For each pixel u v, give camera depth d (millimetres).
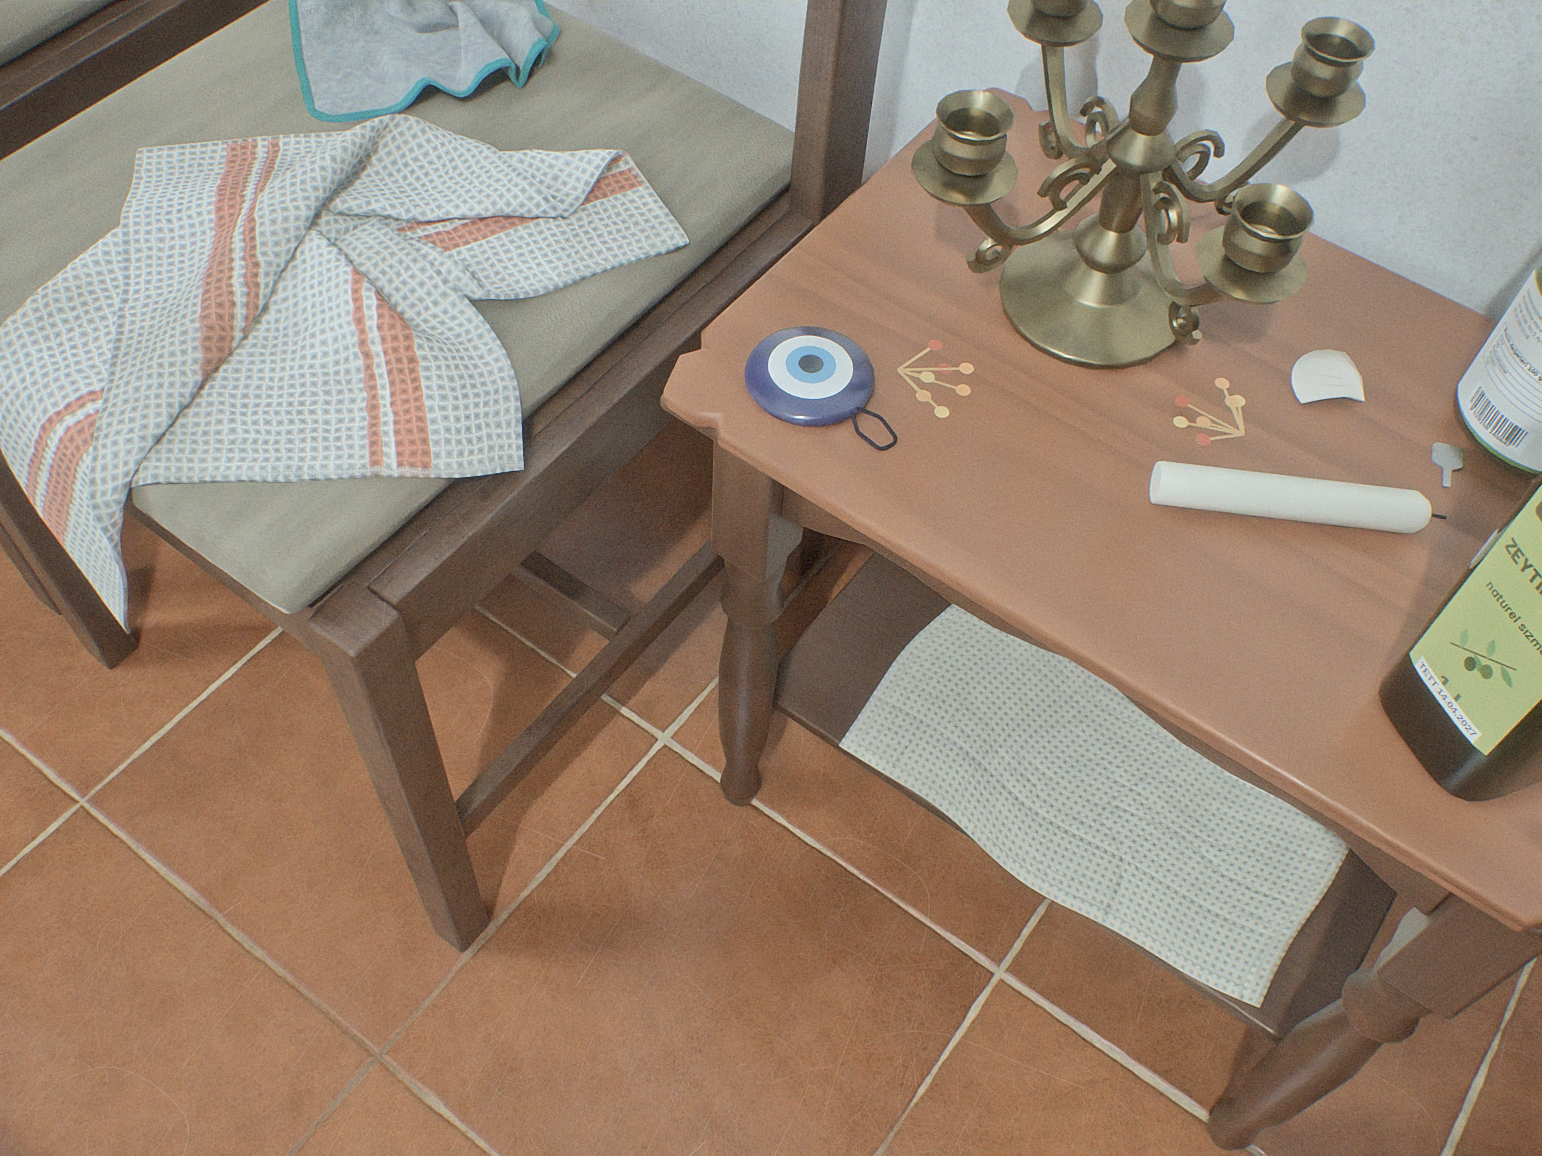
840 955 1106
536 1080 1041
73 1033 1044
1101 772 1055
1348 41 727
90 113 899
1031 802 1038
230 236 801
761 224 928
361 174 855
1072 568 708
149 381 752
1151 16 667
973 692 1089
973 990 1095
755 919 1119
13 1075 1025
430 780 882
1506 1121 1058
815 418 747
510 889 1123
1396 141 826
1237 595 704
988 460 745
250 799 1156
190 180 853
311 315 789
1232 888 1008
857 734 1063
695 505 1347
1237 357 796
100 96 1015
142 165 865
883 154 1077
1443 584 714
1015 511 727
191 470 740
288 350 785
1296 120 733
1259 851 1025
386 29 950
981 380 777
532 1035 1059
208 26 1062
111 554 784
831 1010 1081
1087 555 713
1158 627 691
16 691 1201
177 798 1153
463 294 812
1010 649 1112
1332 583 711
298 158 866
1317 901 1005
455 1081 1038
